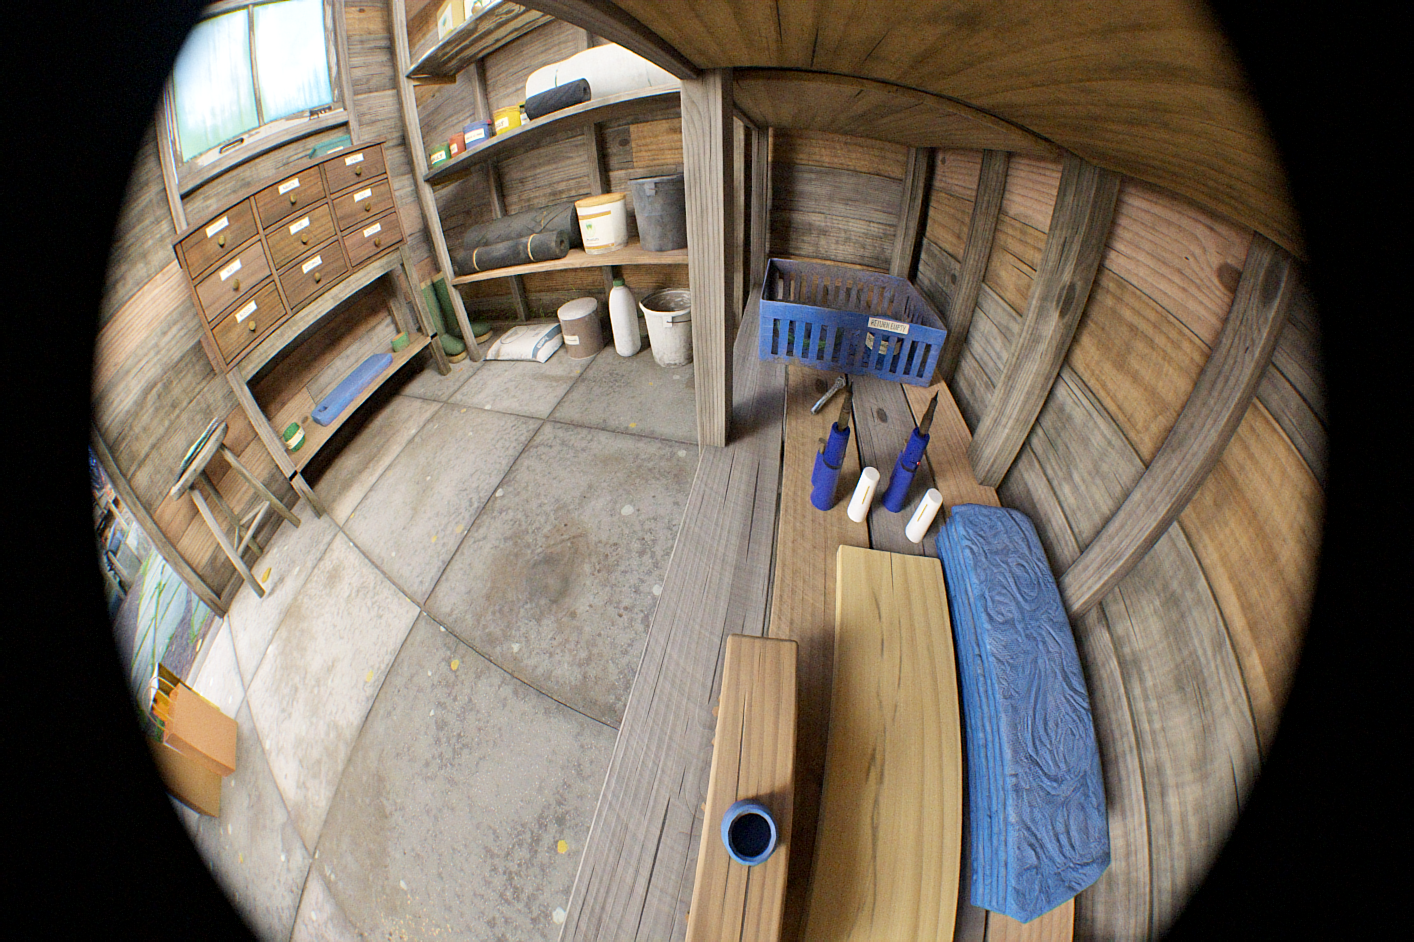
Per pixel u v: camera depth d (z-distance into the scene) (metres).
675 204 0.828
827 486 0.398
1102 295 0.227
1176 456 0.110
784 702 0.209
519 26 0.629
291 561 0.521
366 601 0.508
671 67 0.202
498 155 1.018
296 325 0.523
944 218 0.697
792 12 0.118
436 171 0.788
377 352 1.090
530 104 0.657
